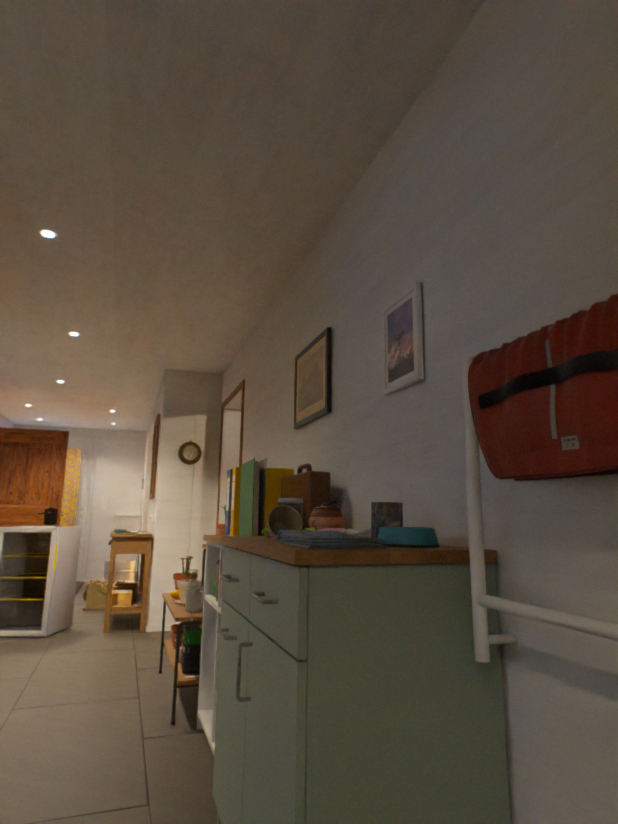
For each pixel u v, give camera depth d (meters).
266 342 3.702
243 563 1.637
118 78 1.790
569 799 1.053
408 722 1.144
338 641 1.128
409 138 1.883
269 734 1.248
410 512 1.688
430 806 1.128
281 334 3.336
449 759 1.157
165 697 3.058
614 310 0.878
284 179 2.291
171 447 5.115
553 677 1.105
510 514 1.255
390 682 1.147
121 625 5.066
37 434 6.488
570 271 1.137
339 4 1.526
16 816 1.867
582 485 1.067
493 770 1.182
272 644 1.279
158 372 5.354
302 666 1.100
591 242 1.091
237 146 2.095
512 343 1.112
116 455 8.845
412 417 1.718
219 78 1.780
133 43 1.661
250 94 1.843
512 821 1.192
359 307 2.193
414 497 1.671
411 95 1.839
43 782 2.097
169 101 1.881
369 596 1.165
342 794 1.080
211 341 4.391
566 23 1.210
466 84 1.569
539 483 1.175
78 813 1.882
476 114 1.509
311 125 1.980
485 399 1.154
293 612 1.147
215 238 2.778
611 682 0.980
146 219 2.614
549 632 1.122
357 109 1.902
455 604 1.222
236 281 3.274
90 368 5.247
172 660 3.074
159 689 3.199
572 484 1.090
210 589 2.726
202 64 1.728
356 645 1.138
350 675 1.124
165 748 2.395
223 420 5.176
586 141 1.126
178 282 3.302
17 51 1.702
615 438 0.855
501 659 1.253
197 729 2.604
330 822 1.064
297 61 1.711
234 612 1.708
